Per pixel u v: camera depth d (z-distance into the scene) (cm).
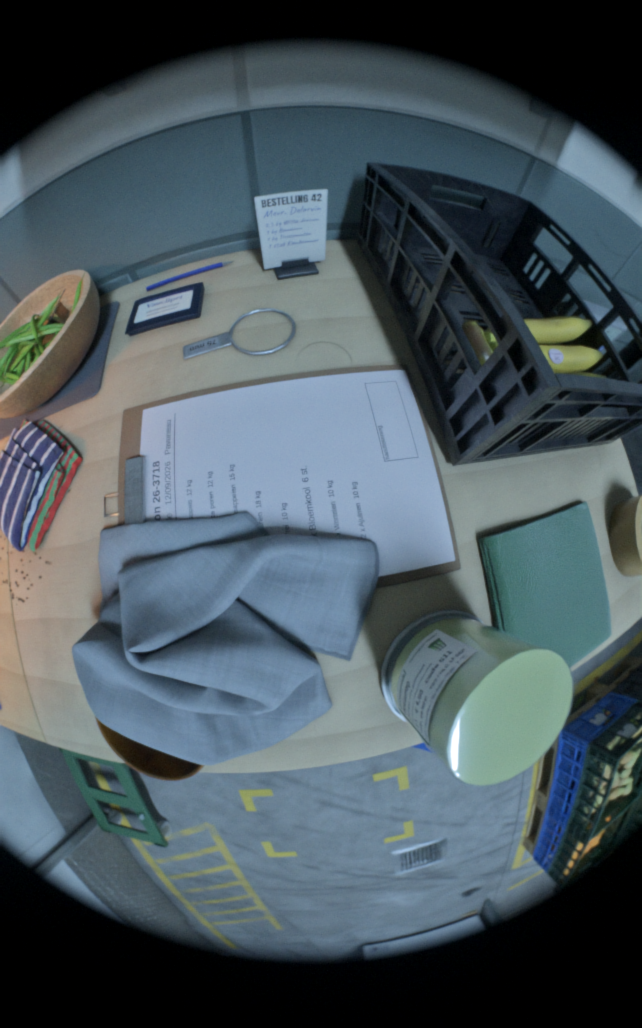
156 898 49.0
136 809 70.7
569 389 13.8
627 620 24.2
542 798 72.4
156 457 28.8
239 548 24.0
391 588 26.3
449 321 22.3
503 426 19.1
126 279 36.3
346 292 34.5
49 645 24.3
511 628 23.7
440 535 26.9
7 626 24.3
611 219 20.5
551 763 83.8
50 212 17.5
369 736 23.0
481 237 32.9
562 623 23.6
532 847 58.0
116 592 25.3
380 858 76.1
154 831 67.5
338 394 30.2
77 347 27.0
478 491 28.3
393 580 26.2
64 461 28.3
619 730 53.5
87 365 32.0
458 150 19.5
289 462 28.5
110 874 43.3
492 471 28.8
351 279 35.2
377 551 26.0
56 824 47.9
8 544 27.0
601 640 22.6
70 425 30.4
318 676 23.4
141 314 32.6
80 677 17.8
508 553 25.3
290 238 30.0
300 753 22.6
